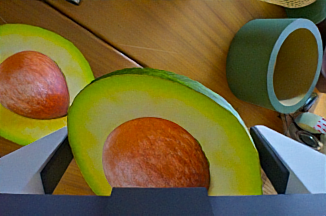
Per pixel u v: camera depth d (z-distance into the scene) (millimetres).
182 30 222
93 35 185
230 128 78
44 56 139
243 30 251
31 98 130
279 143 89
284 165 77
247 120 300
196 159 81
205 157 86
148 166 75
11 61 128
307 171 72
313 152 82
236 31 255
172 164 76
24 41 134
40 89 131
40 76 131
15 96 127
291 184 73
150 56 213
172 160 76
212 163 86
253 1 257
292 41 271
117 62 199
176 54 225
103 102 82
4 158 80
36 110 136
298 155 81
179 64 230
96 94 81
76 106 85
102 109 84
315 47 253
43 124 150
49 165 78
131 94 79
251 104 297
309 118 302
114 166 79
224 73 261
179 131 80
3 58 131
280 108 242
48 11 165
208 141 82
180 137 79
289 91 275
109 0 184
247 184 88
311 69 265
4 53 131
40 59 134
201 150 84
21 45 134
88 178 100
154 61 216
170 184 77
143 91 78
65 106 150
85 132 90
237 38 251
